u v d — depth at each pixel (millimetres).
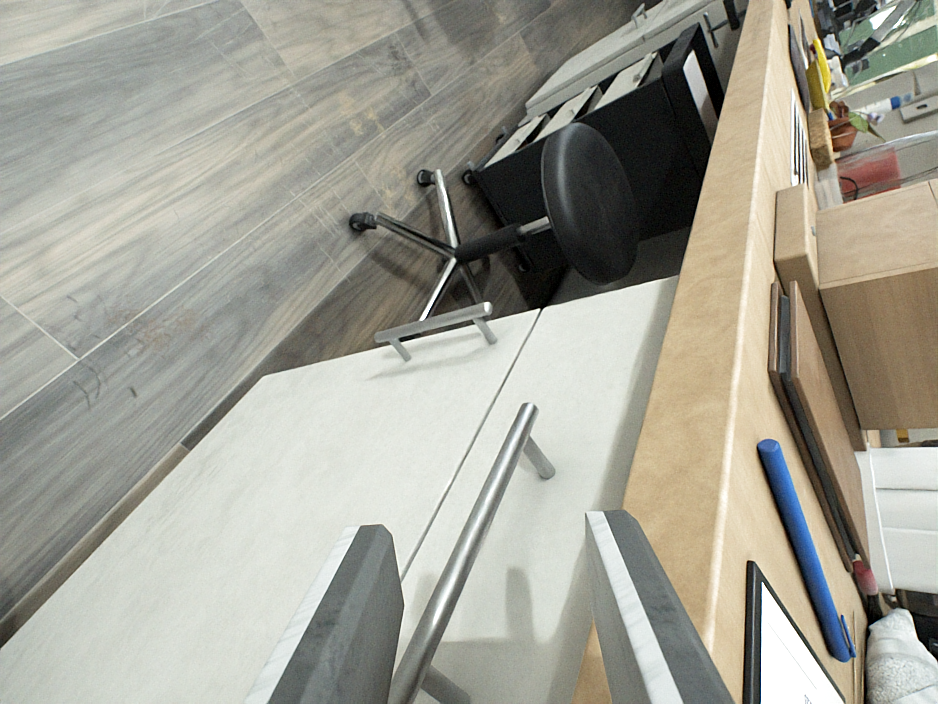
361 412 526
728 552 169
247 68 1062
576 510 271
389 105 1367
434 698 214
